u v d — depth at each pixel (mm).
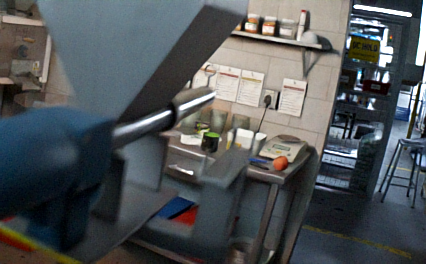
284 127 2492
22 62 3200
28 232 498
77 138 462
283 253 2362
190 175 2145
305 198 2349
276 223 2426
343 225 3095
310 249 2673
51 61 3613
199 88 998
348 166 4475
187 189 2808
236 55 2720
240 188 580
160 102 684
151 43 532
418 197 3760
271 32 2453
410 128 5851
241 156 624
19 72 3185
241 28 2718
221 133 2585
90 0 562
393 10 6804
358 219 3214
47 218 430
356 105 4631
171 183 2881
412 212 3361
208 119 2782
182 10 510
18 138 388
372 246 2695
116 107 563
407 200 3669
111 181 593
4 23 3025
